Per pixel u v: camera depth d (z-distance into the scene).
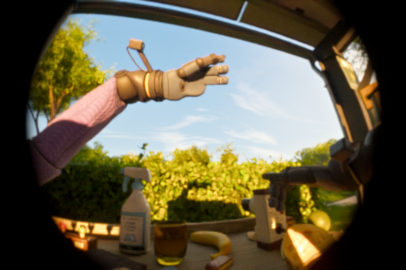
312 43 1.842
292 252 0.246
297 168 0.266
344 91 1.423
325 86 1.632
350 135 1.332
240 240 0.456
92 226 0.434
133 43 0.266
